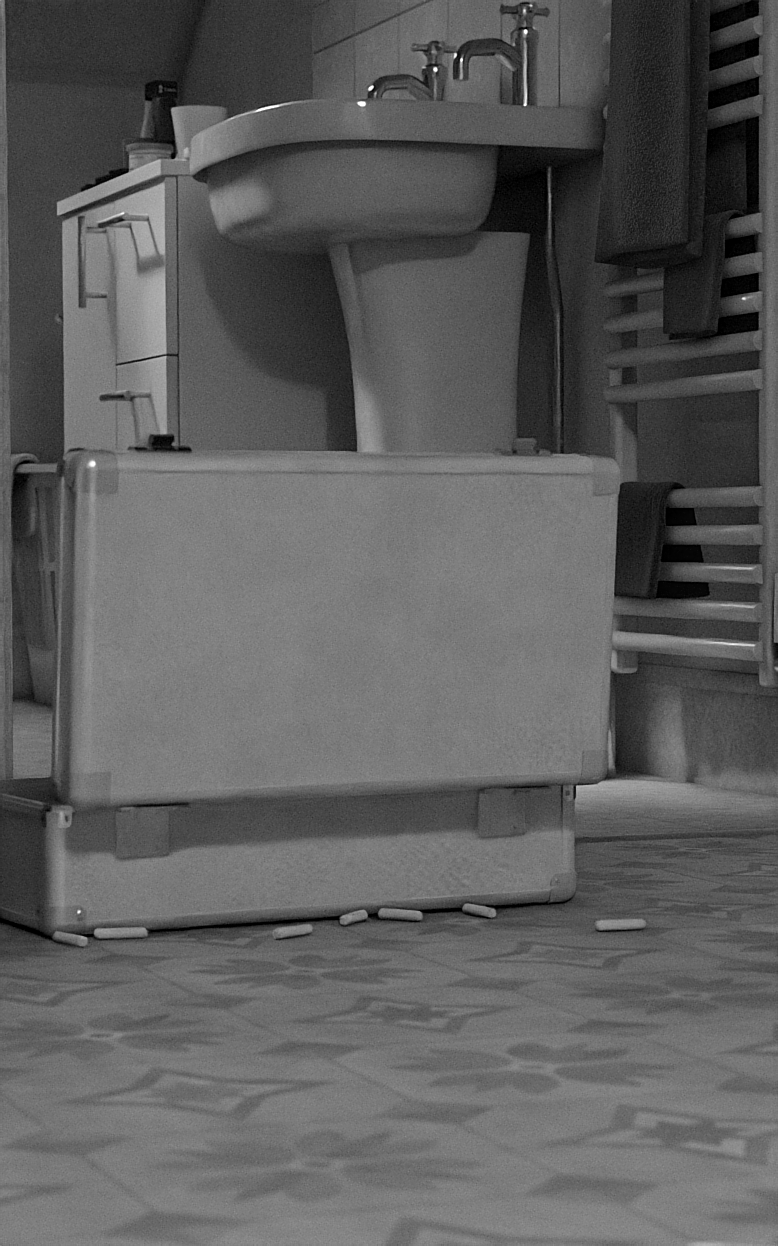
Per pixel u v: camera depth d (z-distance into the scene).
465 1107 1.583
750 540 3.266
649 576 3.448
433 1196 1.373
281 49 5.058
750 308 3.263
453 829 2.386
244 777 2.245
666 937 2.238
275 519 2.234
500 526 2.322
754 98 3.247
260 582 2.234
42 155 5.531
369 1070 1.693
